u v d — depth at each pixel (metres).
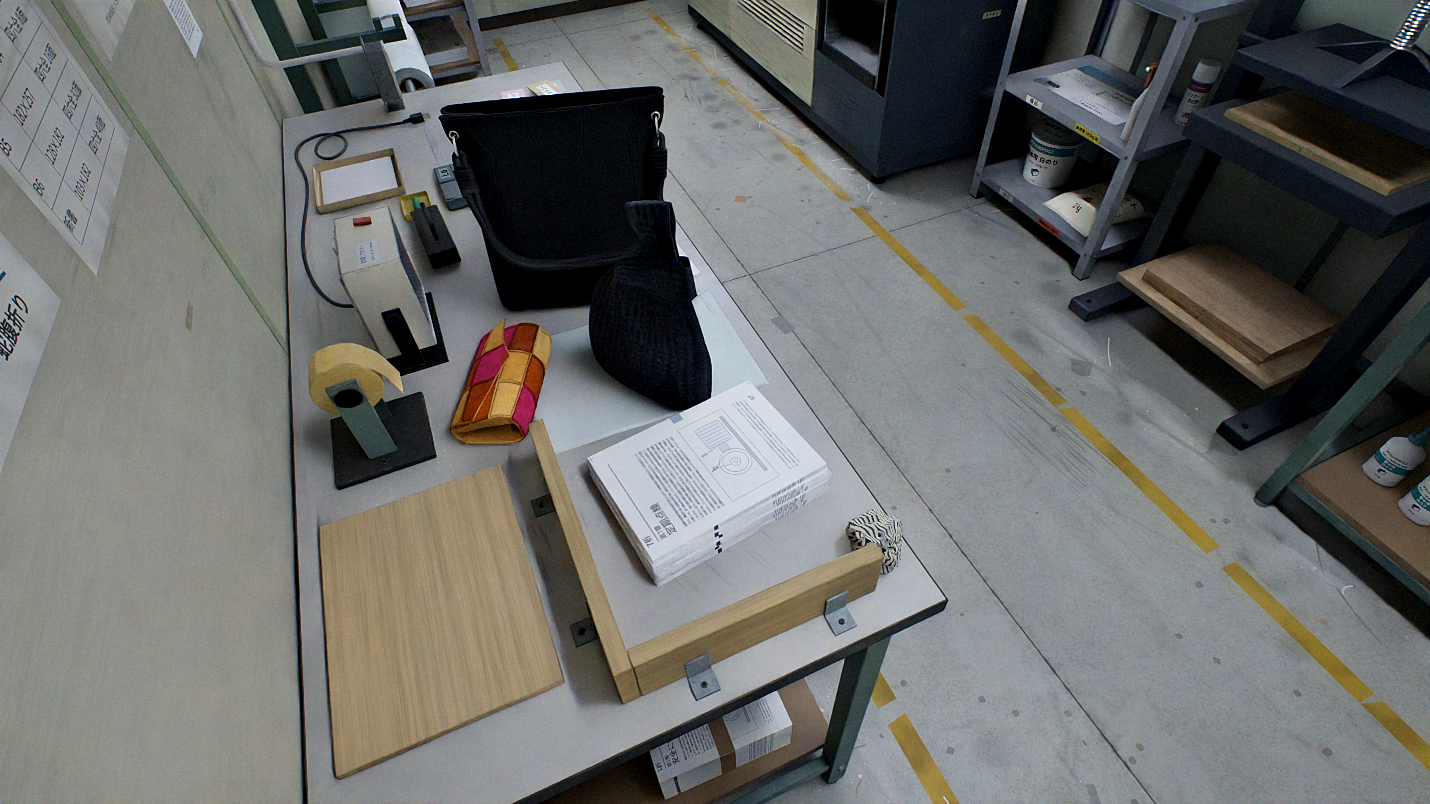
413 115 1.766
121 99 0.898
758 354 1.176
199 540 0.725
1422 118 1.520
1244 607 1.734
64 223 0.675
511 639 0.844
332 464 1.047
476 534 0.944
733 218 2.936
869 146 2.951
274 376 1.118
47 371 0.580
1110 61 2.692
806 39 3.132
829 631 0.851
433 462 1.044
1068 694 1.609
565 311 1.265
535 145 1.087
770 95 3.686
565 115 1.066
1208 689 1.606
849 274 2.662
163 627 0.616
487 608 0.872
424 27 3.834
